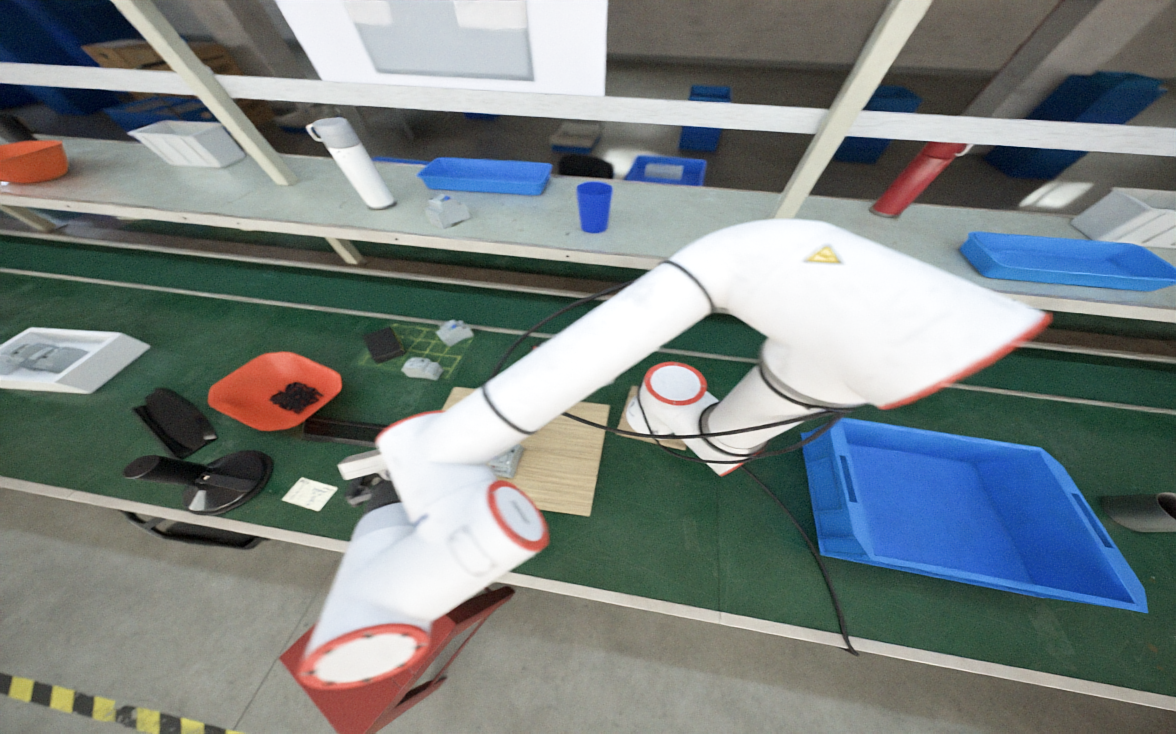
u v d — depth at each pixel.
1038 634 0.570
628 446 0.779
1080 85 2.986
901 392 0.223
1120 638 0.568
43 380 0.796
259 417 0.776
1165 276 0.659
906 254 0.746
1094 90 2.884
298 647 0.748
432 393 0.867
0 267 1.183
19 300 1.075
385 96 0.715
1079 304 0.655
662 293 0.294
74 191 0.891
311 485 0.713
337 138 0.693
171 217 0.844
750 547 0.649
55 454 0.751
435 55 0.639
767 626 0.571
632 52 6.956
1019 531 0.642
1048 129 0.594
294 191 0.906
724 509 0.693
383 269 1.184
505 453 0.682
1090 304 0.651
